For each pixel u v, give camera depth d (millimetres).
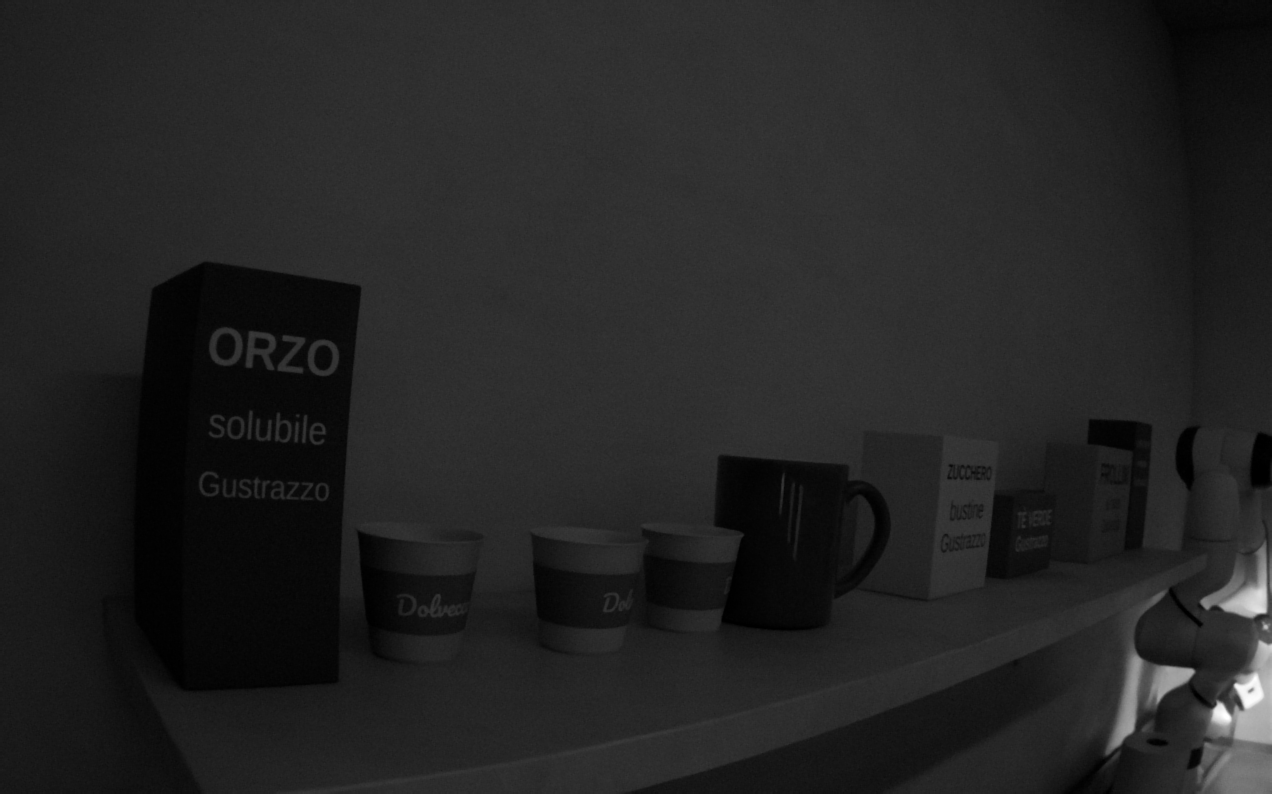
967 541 646
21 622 334
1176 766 1035
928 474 611
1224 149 1752
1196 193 1820
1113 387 1322
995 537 736
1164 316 1590
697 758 310
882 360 808
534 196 539
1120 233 1356
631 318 597
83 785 350
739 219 667
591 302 573
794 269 714
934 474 608
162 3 366
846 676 387
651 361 611
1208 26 1737
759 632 476
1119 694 1511
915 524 616
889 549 629
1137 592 717
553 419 556
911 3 850
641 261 601
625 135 586
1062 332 1139
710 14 639
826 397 749
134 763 372
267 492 288
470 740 269
